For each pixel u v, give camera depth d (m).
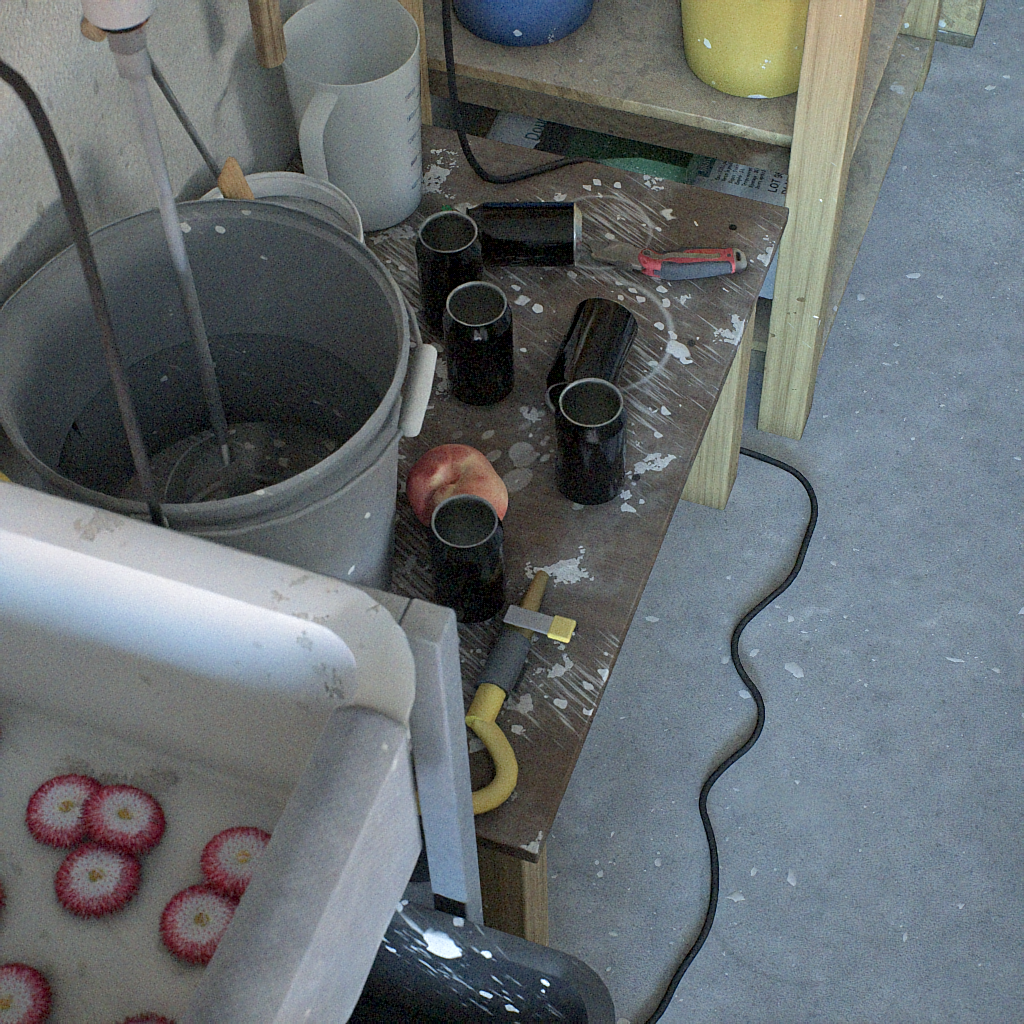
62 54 1.530
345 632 1.149
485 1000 1.486
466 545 1.673
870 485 2.312
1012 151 2.667
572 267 1.927
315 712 1.227
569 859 2.017
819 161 1.989
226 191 1.550
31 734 1.359
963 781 2.061
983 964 1.933
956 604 2.203
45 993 1.224
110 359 1.098
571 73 2.125
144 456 1.175
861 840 2.022
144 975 1.244
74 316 1.561
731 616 2.201
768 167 2.099
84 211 1.636
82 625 1.254
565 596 1.681
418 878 1.992
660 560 2.252
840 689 2.137
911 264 2.538
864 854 2.012
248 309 1.640
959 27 2.781
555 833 2.037
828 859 2.009
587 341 1.776
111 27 1.185
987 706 2.118
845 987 1.922
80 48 1.555
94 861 1.279
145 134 1.281
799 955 1.944
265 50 1.749
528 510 1.740
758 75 2.059
